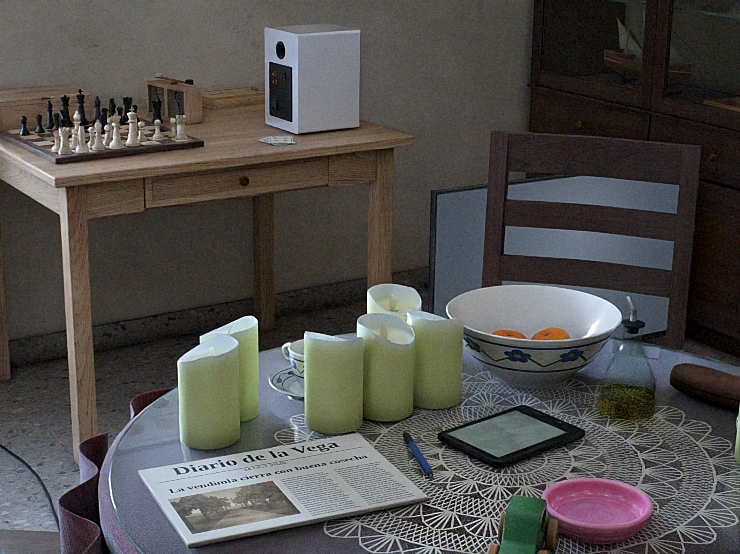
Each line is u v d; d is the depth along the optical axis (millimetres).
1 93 3707
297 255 4525
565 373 1899
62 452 3489
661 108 4288
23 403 3794
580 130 4622
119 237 4156
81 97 3627
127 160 3315
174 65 4110
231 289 4420
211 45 4160
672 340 2656
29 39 3847
